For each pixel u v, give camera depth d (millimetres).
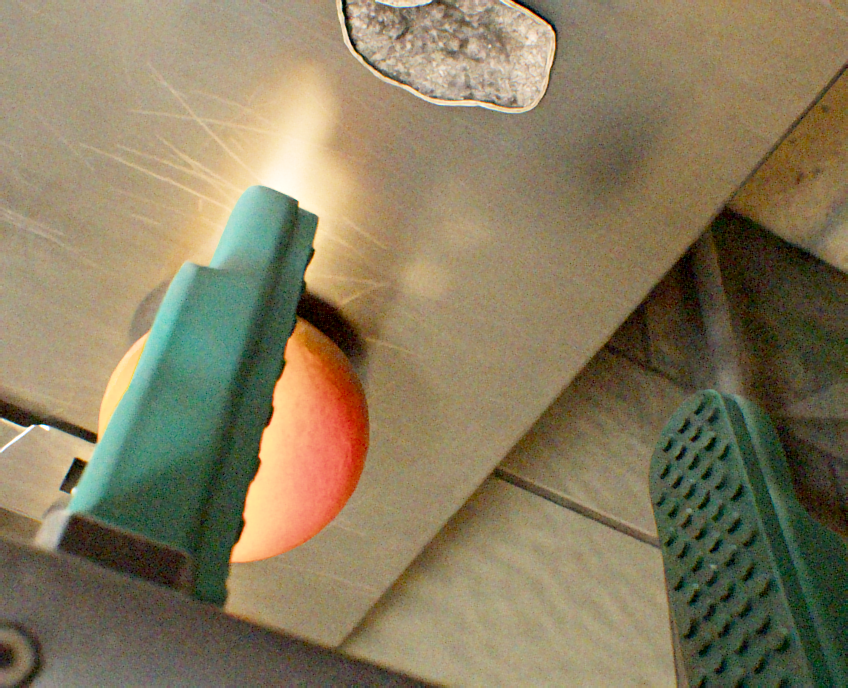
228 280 117
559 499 724
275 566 397
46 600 62
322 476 274
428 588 613
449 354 319
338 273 303
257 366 109
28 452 337
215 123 274
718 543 138
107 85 270
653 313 964
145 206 294
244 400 104
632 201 278
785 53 247
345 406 280
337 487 280
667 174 271
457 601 618
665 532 151
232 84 267
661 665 664
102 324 324
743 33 245
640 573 713
